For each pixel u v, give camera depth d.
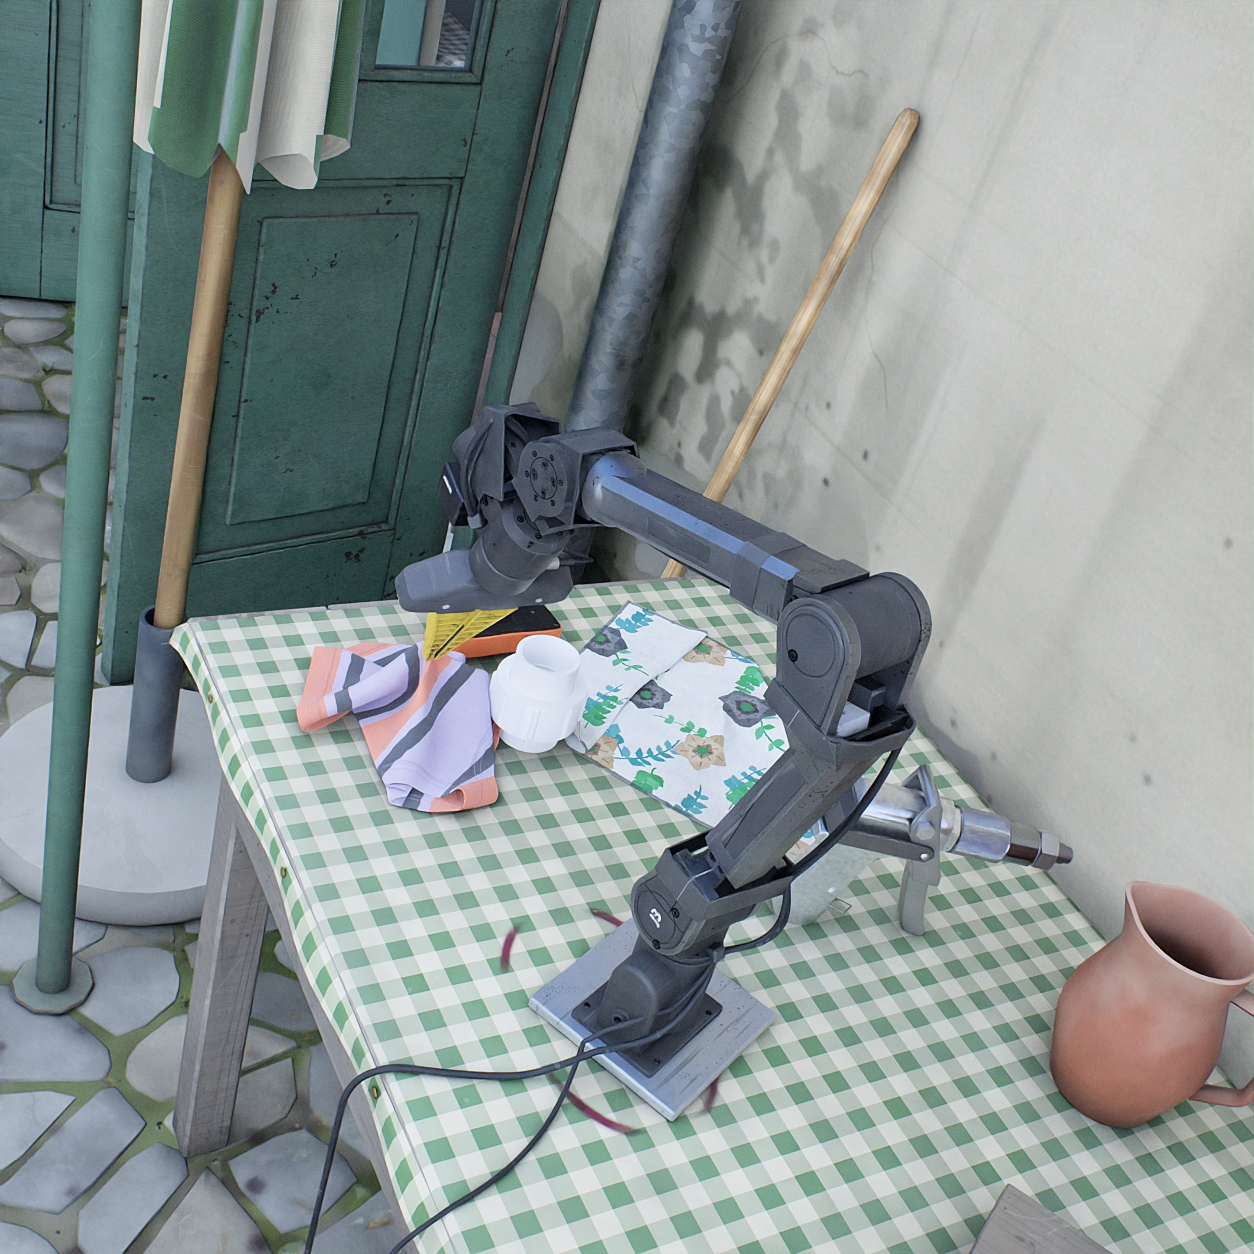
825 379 1.835
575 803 1.438
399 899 1.289
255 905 1.672
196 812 2.243
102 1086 1.946
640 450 2.209
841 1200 1.158
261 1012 2.088
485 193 2.387
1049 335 1.528
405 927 1.266
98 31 1.346
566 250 2.348
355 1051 1.183
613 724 1.544
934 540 1.695
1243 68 1.318
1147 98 1.405
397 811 1.371
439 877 1.320
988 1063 1.306
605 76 2.210
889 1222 1.154
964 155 1.608
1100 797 1.520
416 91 2.209
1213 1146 1.295
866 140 1.738
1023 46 1.527
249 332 2.289
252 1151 1.918
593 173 2.260
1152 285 1.416
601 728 1.527
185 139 1.674
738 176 1.951
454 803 1.394
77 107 3.263
